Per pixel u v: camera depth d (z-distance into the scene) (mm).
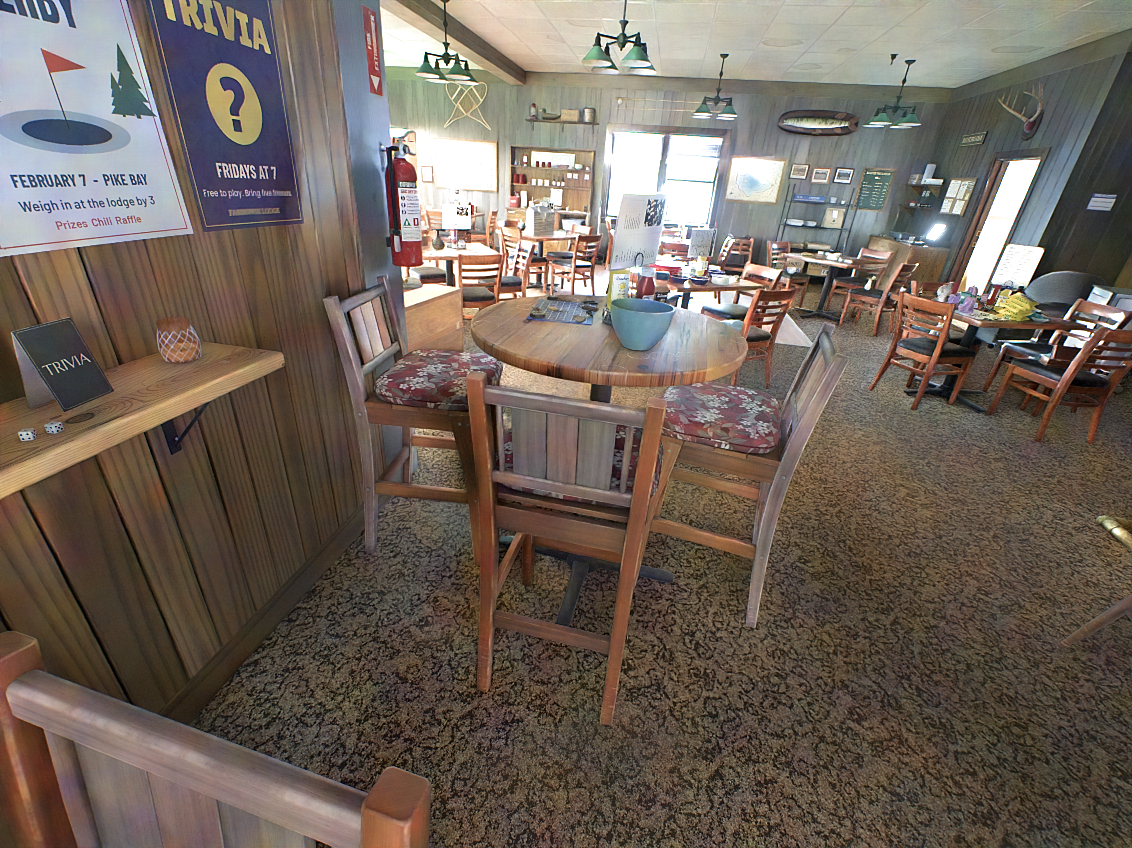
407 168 1944
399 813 346
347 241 1839
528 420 1125
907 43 5574
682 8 4970
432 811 1274
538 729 1479
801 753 1464
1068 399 4361
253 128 1363
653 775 1385
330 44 1607
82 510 1075
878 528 2485
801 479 2862
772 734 1510
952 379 4158
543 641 1759
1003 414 3951
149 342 1166
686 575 2101
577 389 3861
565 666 1675
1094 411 3494
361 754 1386
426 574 2013
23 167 894
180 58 1140
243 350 1228
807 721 1554
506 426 3225
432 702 1533
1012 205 8037
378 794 356
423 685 1582
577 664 1685
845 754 1470
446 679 1605
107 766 437
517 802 1304
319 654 1657
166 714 1349
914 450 3284
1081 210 5220
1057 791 1413
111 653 1183
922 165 8047
